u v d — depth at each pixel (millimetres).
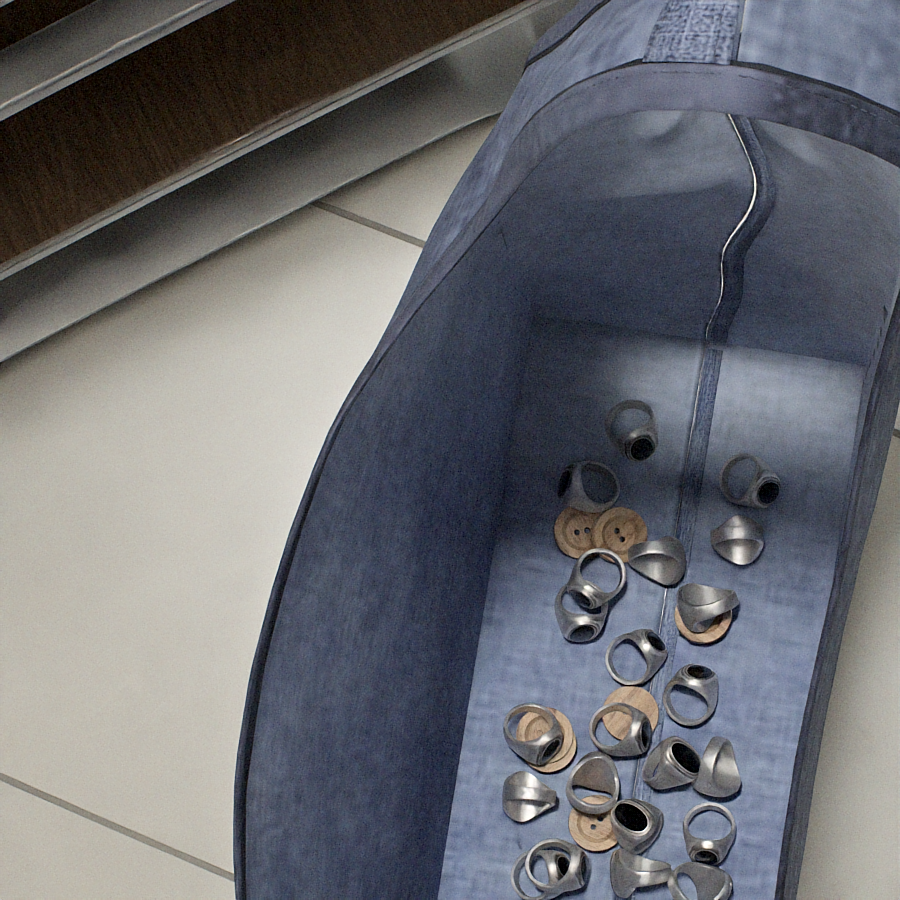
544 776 1096
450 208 702
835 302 1001
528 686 1099
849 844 1095
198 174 966
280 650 741
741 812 1095
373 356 700
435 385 871
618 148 813
